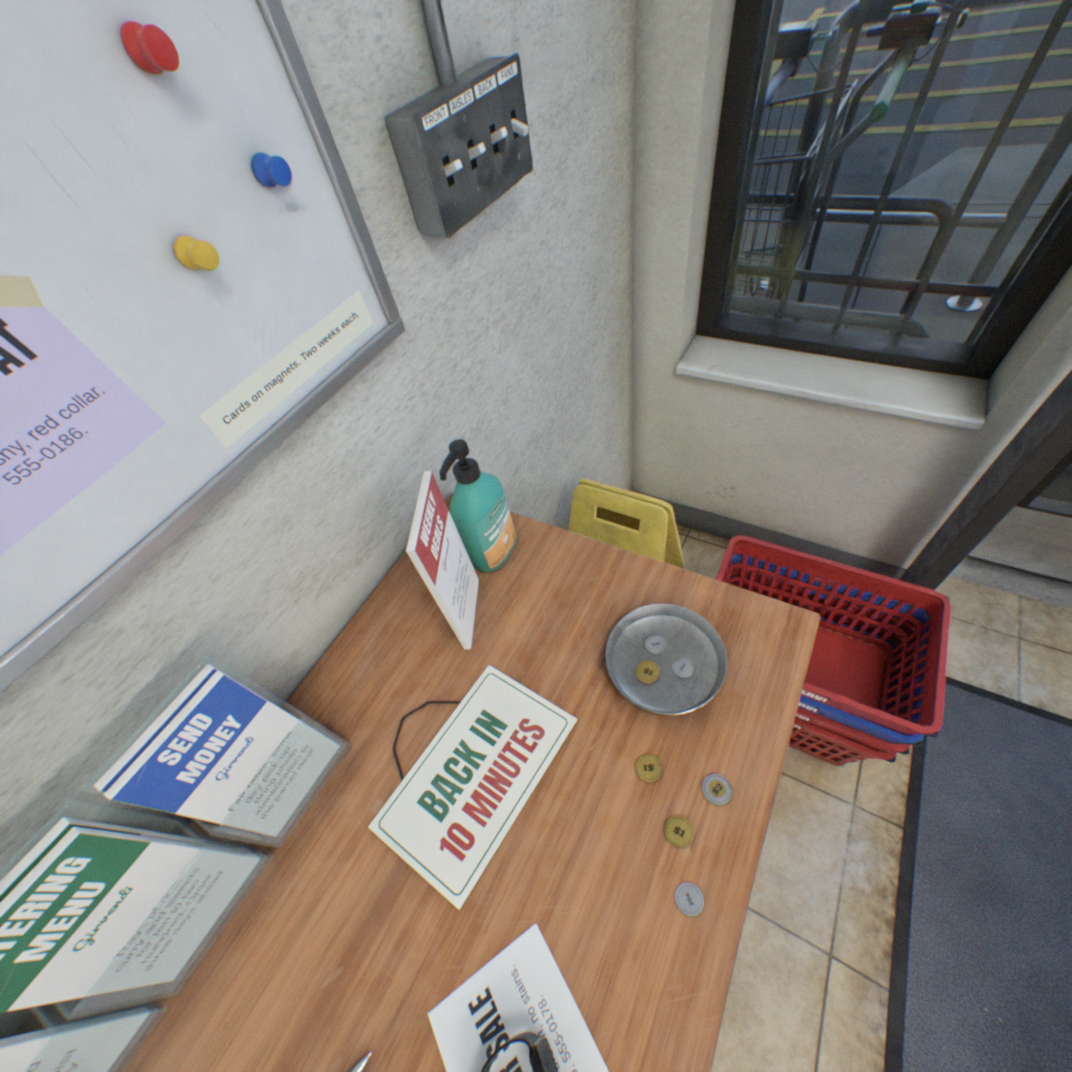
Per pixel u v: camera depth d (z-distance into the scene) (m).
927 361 1.113
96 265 0.325
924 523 1.275
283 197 0.411
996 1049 0.942
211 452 0.422
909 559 1.383
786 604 0.586
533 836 0.479
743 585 1.320
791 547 1.557
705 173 0.993
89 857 0.346
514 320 0.779
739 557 1.239
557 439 1.055
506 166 0.593
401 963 0.435
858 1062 0.952
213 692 0.388
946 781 1.184
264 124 0.384
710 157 0.990
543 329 0.865
